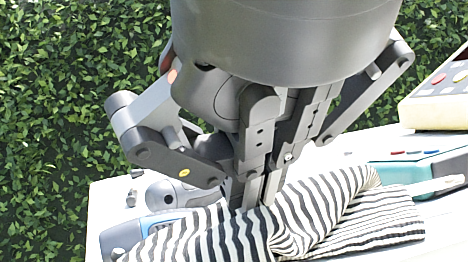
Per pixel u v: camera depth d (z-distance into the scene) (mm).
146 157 235
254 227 285
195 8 192
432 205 400
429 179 412
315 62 192
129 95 241
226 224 295
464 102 717
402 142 777
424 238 326
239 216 298
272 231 282
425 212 384
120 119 235
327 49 188
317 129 268
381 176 437
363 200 356
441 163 415
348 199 345
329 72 197
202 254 282
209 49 199
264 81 199
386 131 957
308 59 190
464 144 445
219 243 283
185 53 213
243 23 183
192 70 215
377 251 320
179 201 520
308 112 253
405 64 265
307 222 330
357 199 358
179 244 304
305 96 246
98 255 426
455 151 432
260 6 175
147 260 298
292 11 174
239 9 179
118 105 237
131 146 229
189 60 213
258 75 198
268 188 305
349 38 187
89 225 560
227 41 192
